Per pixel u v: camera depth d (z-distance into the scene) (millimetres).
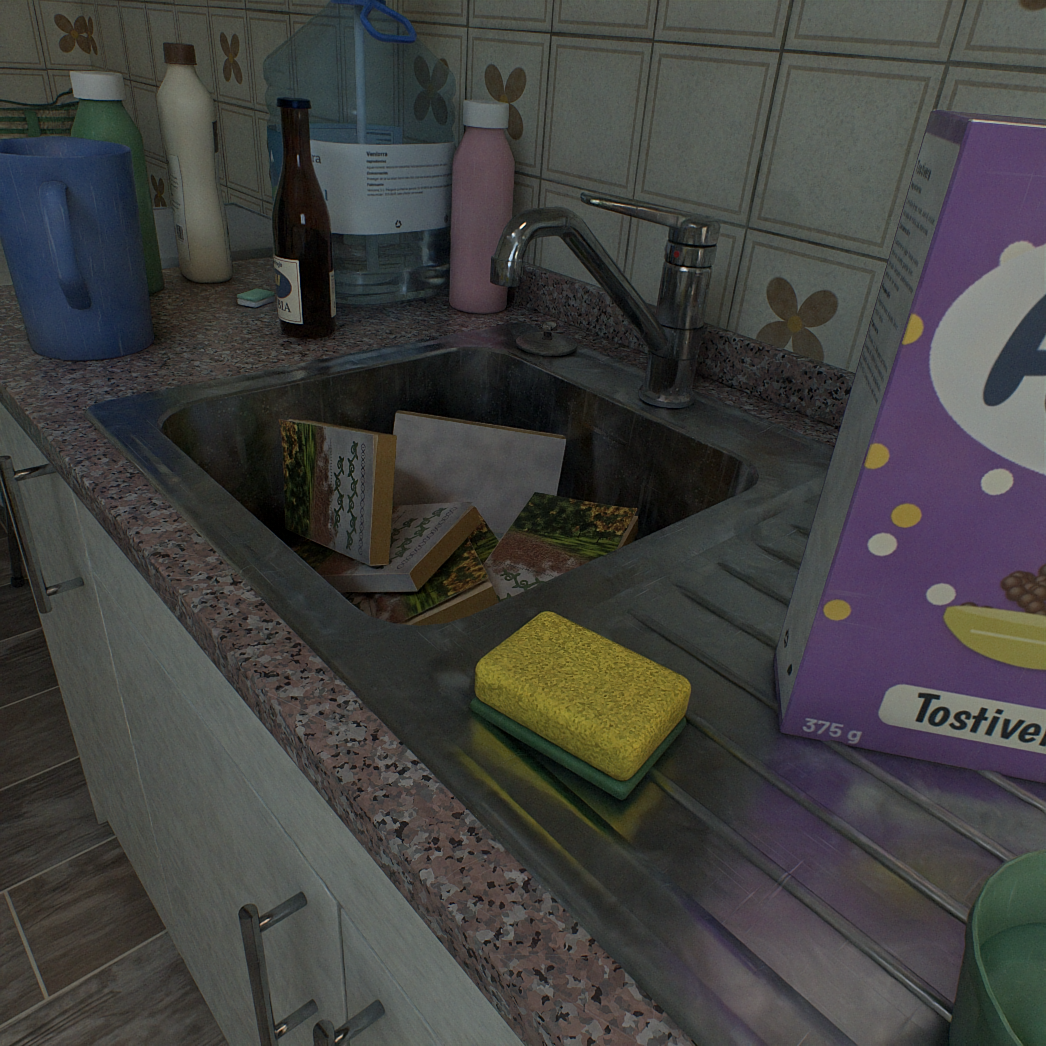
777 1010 296
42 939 1224
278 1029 603
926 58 649
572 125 934
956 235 299
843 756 416
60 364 777
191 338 864
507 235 587
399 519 755
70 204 717
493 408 923
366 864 445
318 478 734
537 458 832
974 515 348
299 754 409
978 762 410
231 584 498
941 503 349
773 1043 286
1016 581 359
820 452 720
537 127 974
